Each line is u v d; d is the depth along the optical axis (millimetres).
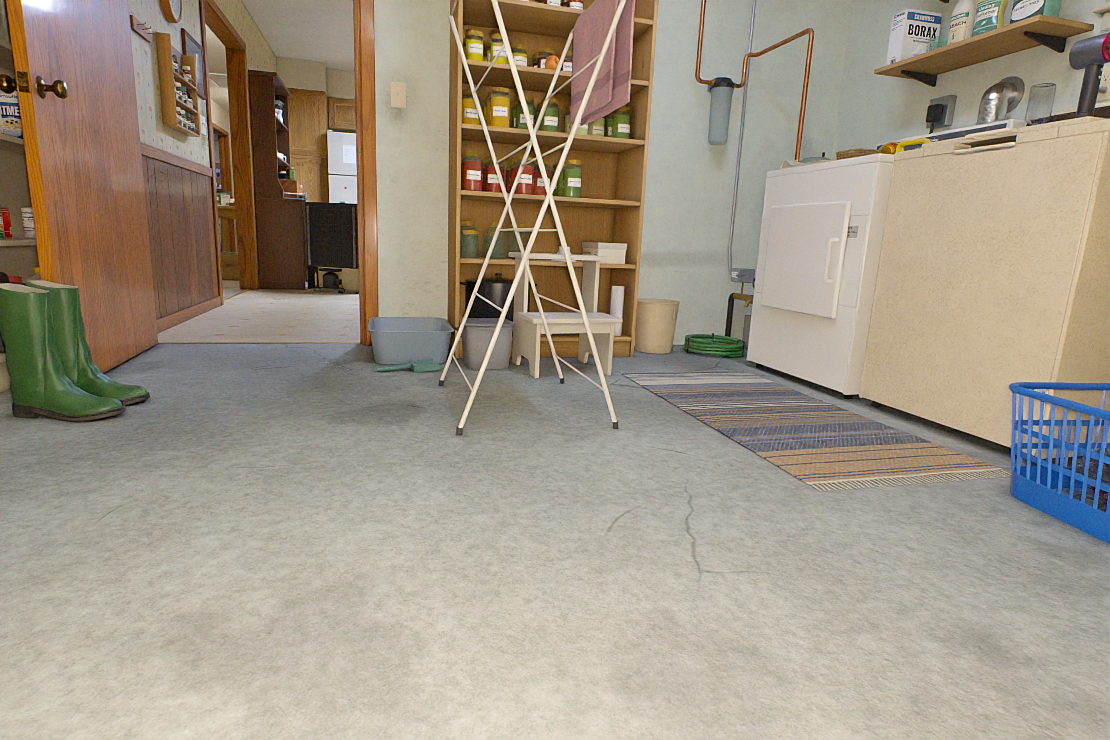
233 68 5216
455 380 2424
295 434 1701
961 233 1911
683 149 3324
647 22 2782
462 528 1196
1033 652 894
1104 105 2017
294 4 5243
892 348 2176
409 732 700
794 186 2638
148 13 3111
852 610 979
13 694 730
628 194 3094
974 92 2706
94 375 1889
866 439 1869
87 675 766
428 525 1202
